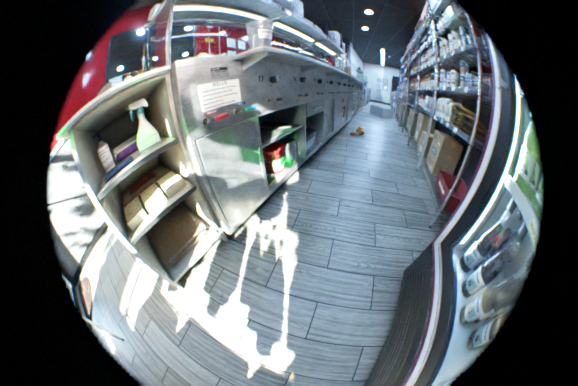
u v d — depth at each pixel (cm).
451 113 64.6
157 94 37.8
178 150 50.0
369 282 61.5
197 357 28.9
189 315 46.3
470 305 12.4
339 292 59.8
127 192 58.0
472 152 65.0
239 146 66.6
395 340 28.3
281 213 102.3
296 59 61.1
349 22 207.5
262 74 61.7
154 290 51.1
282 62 68.0
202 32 127.0
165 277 46.9
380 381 14.5
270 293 61.1
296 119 117.8
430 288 29.7
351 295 57.8
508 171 10.7
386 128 277.8
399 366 15.1
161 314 41.1
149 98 44.2
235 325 47.1
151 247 61.4
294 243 83.6
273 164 110.3
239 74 51.0
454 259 25.9
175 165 62.0
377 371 20.9
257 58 45.5
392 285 57.5
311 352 38.1
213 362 29.3
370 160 158.4
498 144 11.1
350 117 274.5
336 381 24.5
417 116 172.8
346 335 42.7
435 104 91.3
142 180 65.1
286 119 122.0
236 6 44.9
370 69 713.1
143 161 34.4
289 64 75.2
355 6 124.8
